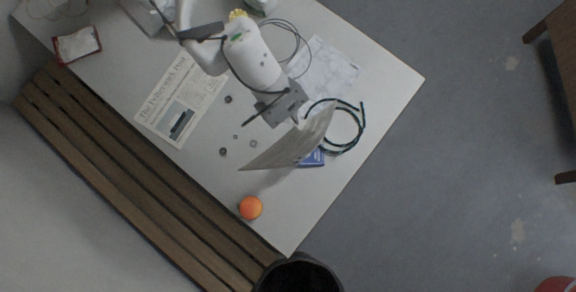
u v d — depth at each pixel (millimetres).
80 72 1232
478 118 1938
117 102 1207
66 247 896
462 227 1822
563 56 1719
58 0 1295
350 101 1193
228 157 1162
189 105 1194
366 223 1837
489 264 1781
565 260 1774
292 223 1118
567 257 1777
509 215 1829
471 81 1982
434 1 2087
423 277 1777
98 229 1167
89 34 1220
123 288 940
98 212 1308
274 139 1172
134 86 1217
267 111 728
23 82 1589
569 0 1634
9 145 1179
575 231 1803
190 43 690
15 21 1361
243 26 677
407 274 1781
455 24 2055
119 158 1474
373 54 1226
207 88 1205
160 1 1221
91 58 1242
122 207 1434
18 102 1534
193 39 681
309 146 1000
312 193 1136
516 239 1802
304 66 1220
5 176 963
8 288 600
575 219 1816
